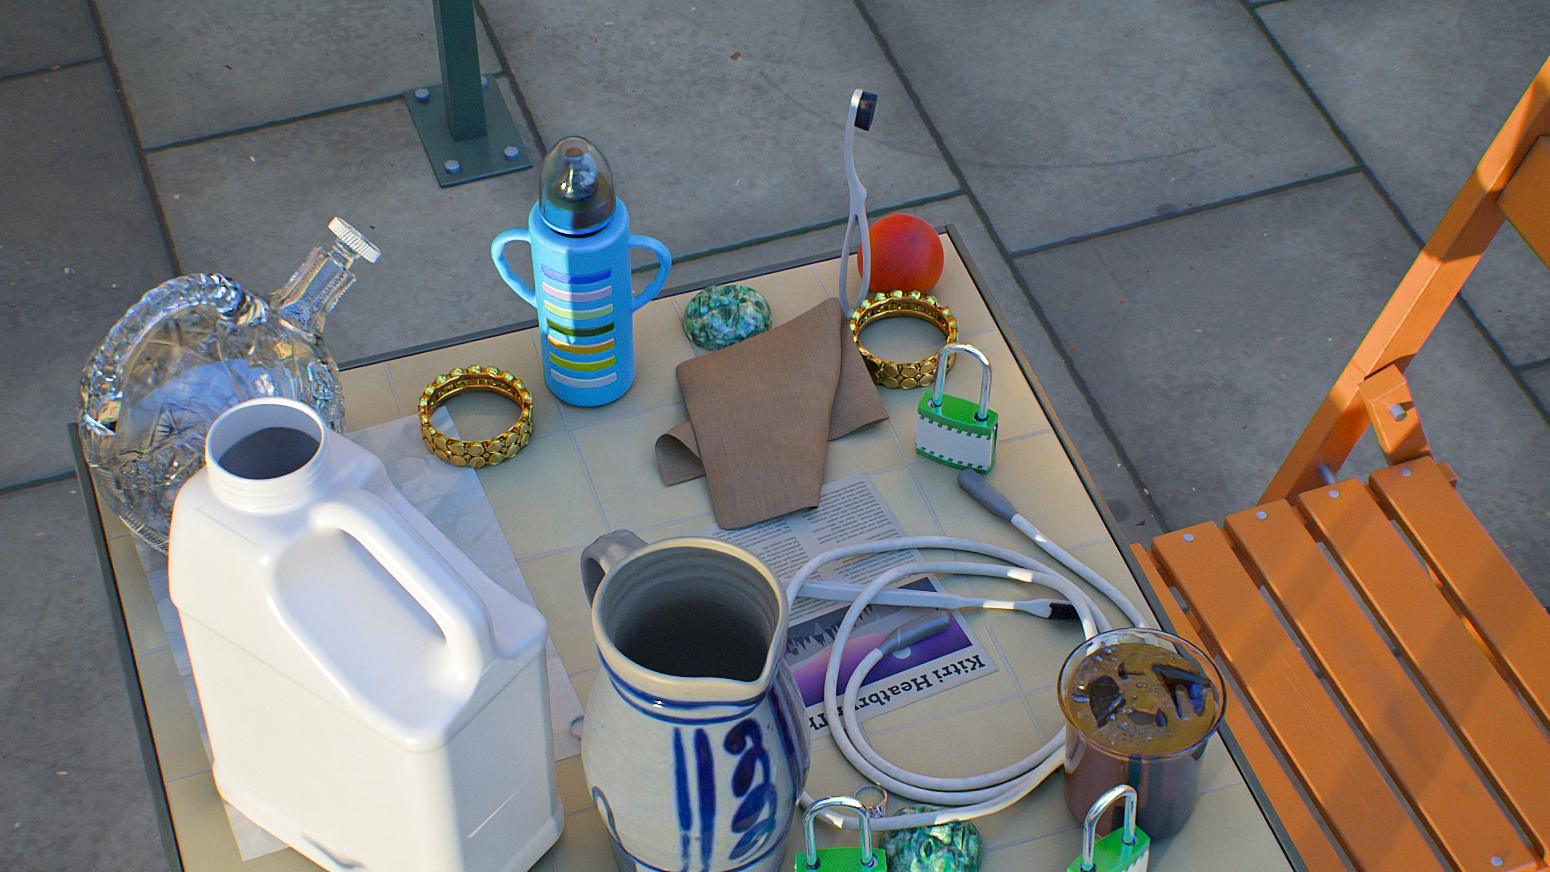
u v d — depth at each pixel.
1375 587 2.154
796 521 1.859
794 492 1.856
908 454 1.897
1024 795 1.715
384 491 1.563
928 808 1.691
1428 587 2.153
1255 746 2.057
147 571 1.835
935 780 1.713
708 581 1.597
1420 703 2.082
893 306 1.976
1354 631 2.126
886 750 1.737
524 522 1.860
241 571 1.524
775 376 1.914
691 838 1.591
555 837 1.679
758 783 1.581
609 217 1.827
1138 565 1.832
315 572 1.533
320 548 1.530
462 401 1.932
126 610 1.814
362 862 1.643
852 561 1.836
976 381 1.941
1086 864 1.621
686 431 1.889
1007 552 1.831
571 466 1.892
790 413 1.890
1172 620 2.134
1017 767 1.719
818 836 1.696
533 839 1.659
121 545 1.850
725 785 1.571
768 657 1.528
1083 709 1.647
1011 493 1.874
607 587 1.561
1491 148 2.100
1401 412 2.187
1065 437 1.906
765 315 1.967
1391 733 2.064
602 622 1.544
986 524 1.856
